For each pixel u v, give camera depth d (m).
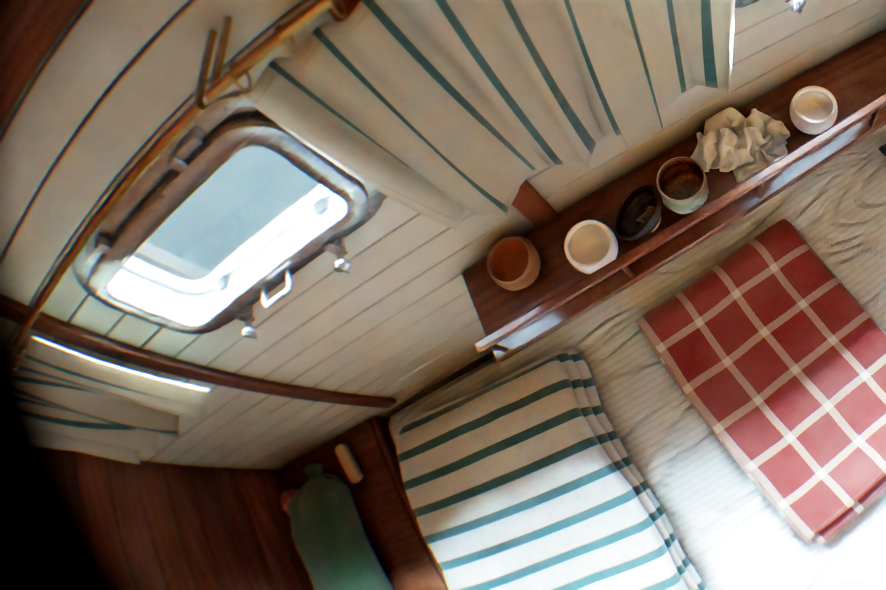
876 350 1.055
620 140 0.741
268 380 0.557
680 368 1.023
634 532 0.764
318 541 0.608
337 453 0.831
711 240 1.224
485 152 0.445
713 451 0.976
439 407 0.916
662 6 0.445
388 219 0.534
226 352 0.443
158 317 0.292
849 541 0.870
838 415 0.986
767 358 1.052
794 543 0.871
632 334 1.108
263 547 0.563
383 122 0.326
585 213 0.783
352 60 0.280
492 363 1.053
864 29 0.937
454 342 0.909
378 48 0.281
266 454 0.709
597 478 0.815
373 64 0.287
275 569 0.548
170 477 0.418
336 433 0.873
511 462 0.806
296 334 0.543
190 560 0.326
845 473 0.915
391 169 0.380
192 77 0.236
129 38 0.167
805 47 0.858
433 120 0.366
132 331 0.275
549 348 1.084
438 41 0.320
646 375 1.059
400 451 0.806
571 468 0.817
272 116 0.249
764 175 0.734
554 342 1.091
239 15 0.245
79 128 0.151
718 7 0.489
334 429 0.851
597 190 0.811
